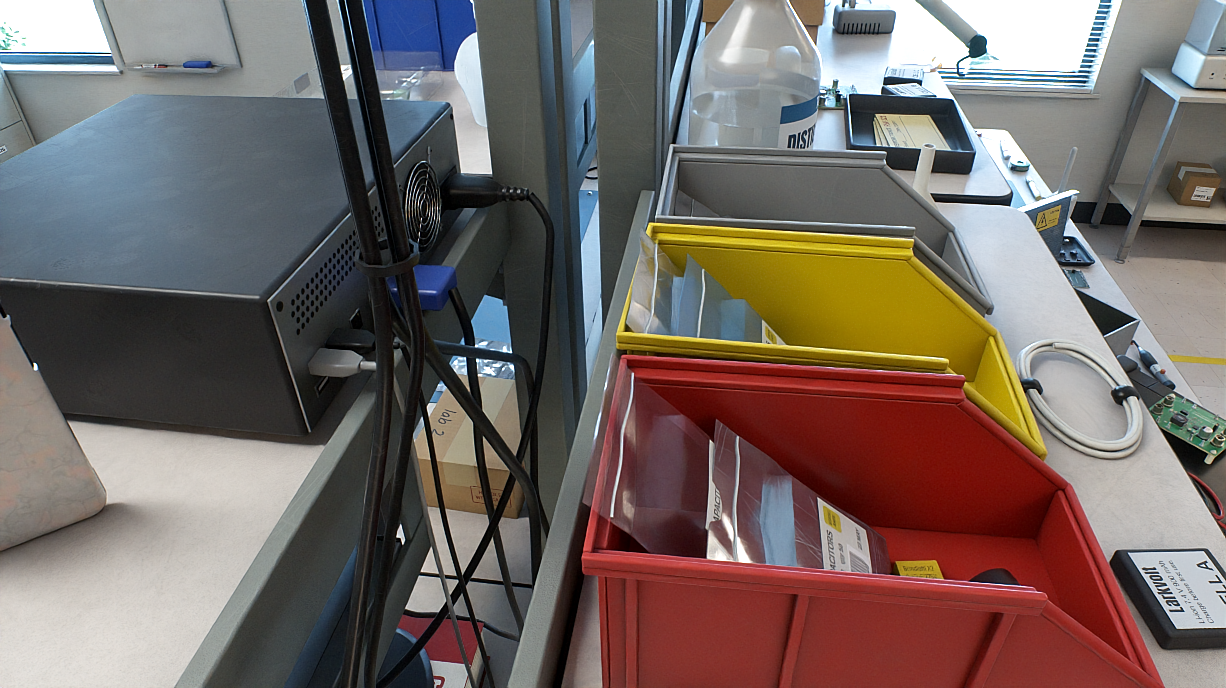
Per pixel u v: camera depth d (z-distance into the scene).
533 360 0.764
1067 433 0.423
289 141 0.550
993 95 3.379
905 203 0.534
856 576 0.253
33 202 0.479
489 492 0.630
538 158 0.643
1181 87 2.988
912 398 0.328
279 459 0.430
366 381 0.485
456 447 1.157
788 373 0.336
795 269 0.438
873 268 0.429
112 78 3.966
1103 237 3.514
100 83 3.992
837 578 0.246
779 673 0.287
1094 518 0.383
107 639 0.340
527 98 0.615
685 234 0.445
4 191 0.494
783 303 0.452
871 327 0.451
